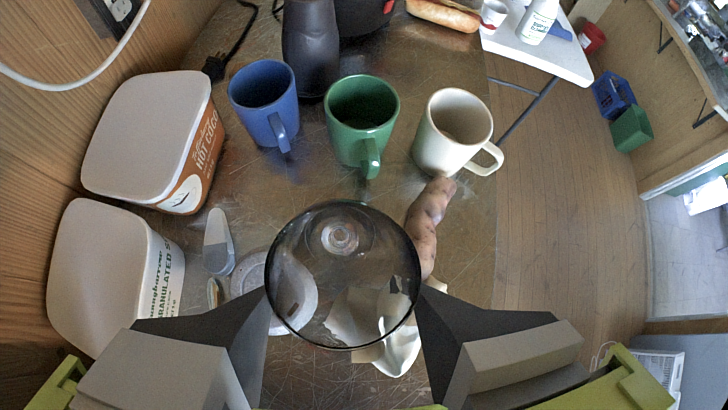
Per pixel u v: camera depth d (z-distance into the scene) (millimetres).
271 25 469
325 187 372
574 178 1424
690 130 944
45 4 137
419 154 364
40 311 195
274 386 290
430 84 435
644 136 1267
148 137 271
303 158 383
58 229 227
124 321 207
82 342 191
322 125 401
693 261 1282
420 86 433
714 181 1117
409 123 409
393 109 323
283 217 357
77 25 197
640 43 1293
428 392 295
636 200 1414
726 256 1310
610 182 1439
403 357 259
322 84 387
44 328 197
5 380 113
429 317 99
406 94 425
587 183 1421
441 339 84
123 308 211
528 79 1646
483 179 387
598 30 1712
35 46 148
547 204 1359
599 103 1630
